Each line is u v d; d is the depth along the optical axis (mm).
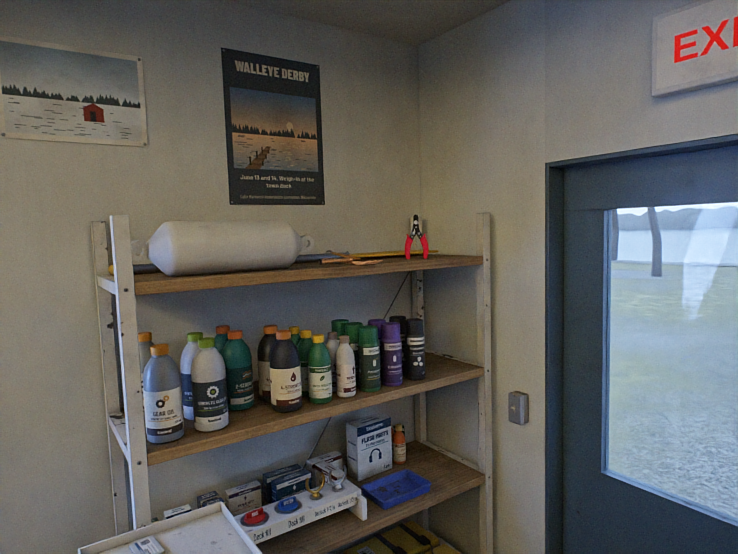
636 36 1359
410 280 2122
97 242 1408
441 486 1768
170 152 1550
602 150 1462
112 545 1071
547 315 1660
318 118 1829
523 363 1755
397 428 1938
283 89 1746
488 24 1766
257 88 1693
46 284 1386
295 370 1409
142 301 1529
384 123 2001
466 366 1826
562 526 1770
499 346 1839
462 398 2018
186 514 1157
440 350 2104
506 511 1873
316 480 1772
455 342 2027
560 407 1723
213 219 1637
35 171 1357
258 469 1777
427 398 2198
